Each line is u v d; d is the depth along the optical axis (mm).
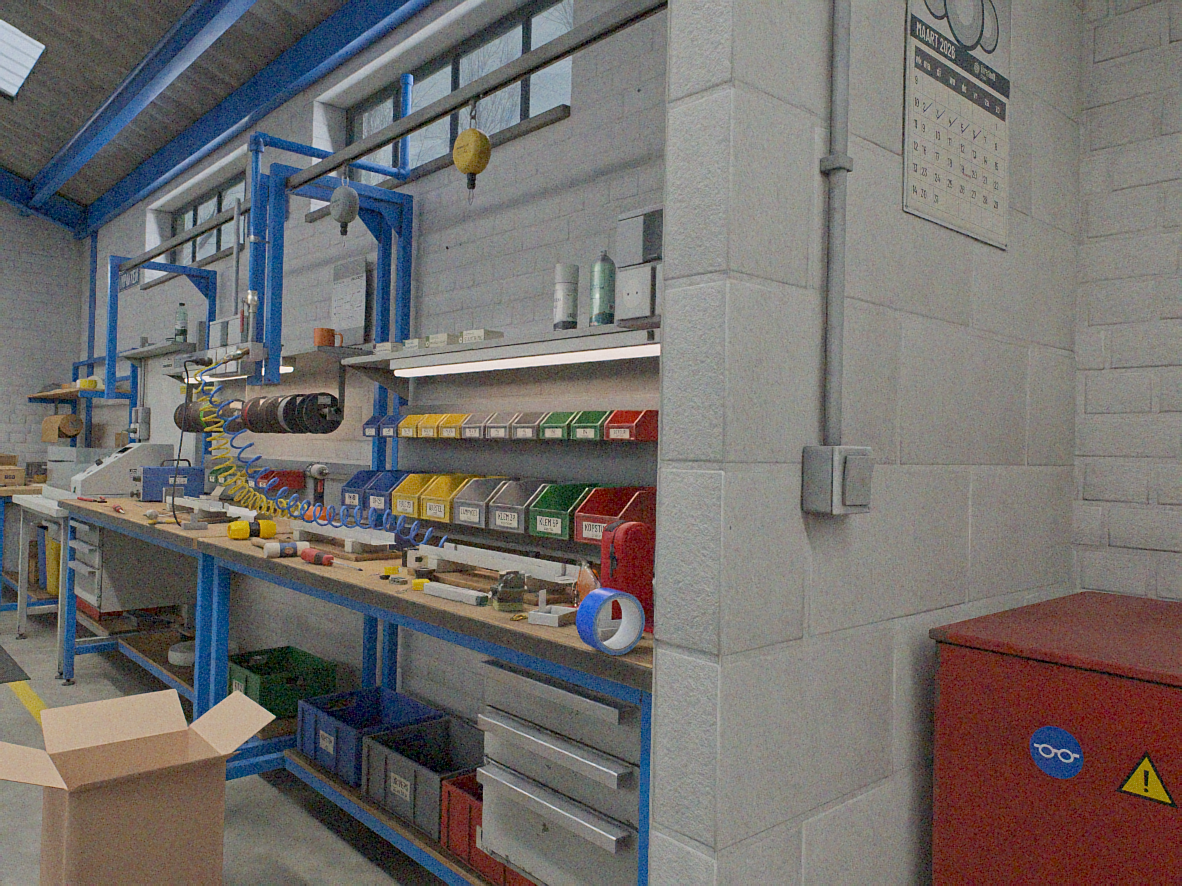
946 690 1107
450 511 2458
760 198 941
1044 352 1448
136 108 4614
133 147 5581
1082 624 1175
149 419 5482
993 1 1301
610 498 2119
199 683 2846
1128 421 1475
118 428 6274
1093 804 979
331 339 3408
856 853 1073
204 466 4660
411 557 2223
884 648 1116
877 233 1099
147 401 5541
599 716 1402
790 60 975
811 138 1006
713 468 918
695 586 930
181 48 4023
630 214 1518
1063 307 1498
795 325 984
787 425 974
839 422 996
